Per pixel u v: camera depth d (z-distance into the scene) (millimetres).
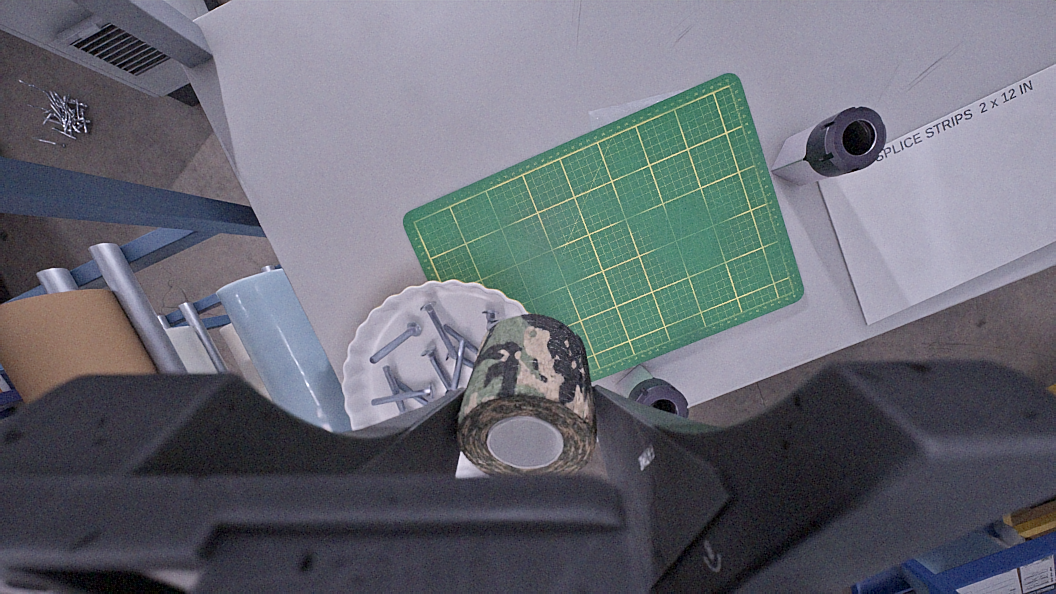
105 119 1249
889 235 401
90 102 1241
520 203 401
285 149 398
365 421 418
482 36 379
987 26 371
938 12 369
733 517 50
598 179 396
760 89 383
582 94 386
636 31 376
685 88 384
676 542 68
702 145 390
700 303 415
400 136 395
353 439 57
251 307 587
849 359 1345
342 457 53
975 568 870
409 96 389
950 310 1313
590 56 381
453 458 118
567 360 126
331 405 630
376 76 386
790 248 405
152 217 327
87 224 1305
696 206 399
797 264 410
